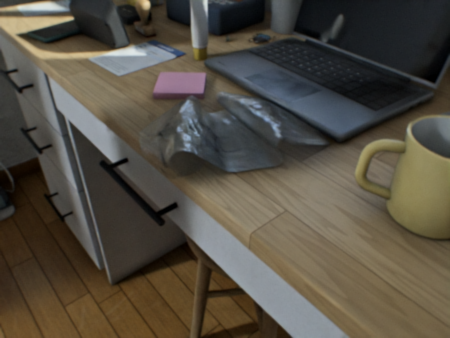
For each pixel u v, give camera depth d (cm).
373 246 35.5
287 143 49.1
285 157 46.6
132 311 108.4
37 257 123.5
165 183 49.9
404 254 34.8
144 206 49.0
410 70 59.9
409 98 56.1
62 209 121.8
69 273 118.6
